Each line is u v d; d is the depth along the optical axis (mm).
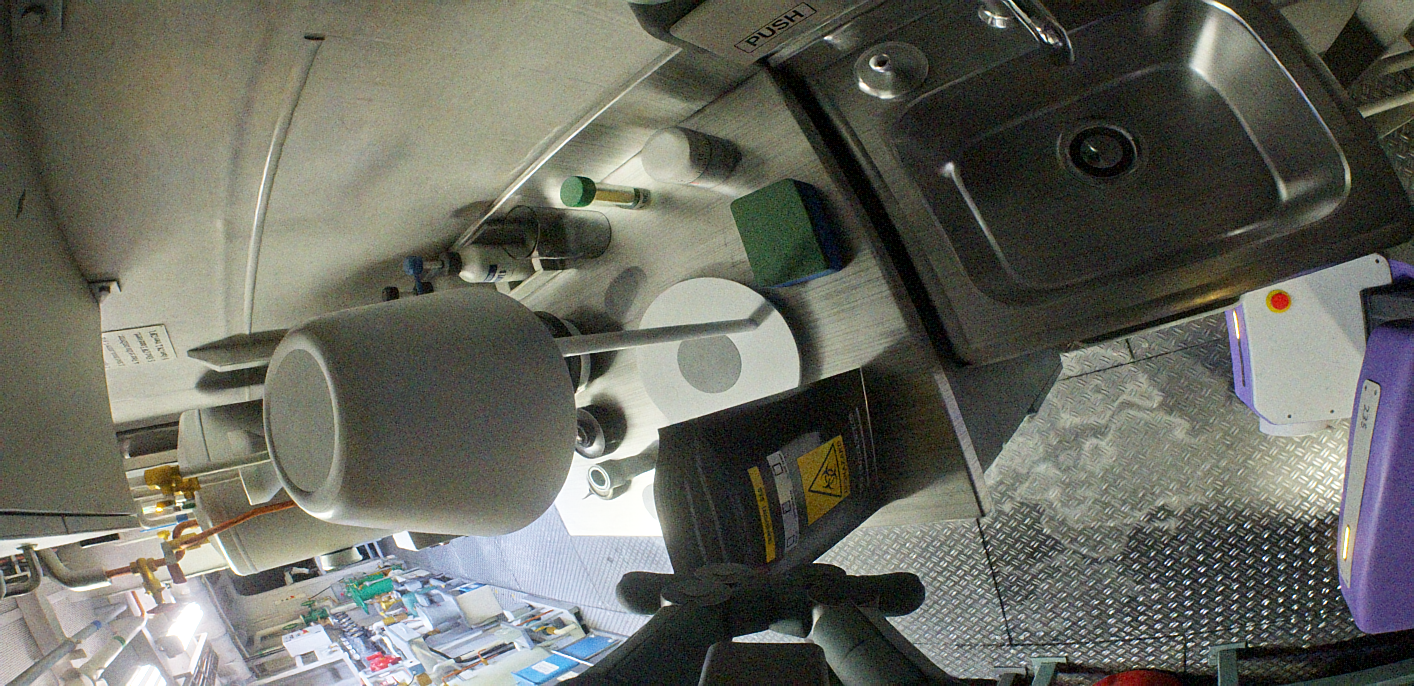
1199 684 835
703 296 484
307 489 224
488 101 368
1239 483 810
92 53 131
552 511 2585
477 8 256
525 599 3006
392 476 214
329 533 829
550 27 299
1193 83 304
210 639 2374
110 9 112
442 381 232
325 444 212
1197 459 875
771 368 454
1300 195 254
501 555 3199
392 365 220
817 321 435
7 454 130
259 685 2499
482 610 3424
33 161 163
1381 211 170
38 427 179
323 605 4497
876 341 405
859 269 401
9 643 471
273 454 245
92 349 336
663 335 371
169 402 817
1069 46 239
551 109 409
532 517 286
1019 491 1163
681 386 524
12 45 81
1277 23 171
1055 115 401
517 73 343
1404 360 160
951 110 401
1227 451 827
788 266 404
